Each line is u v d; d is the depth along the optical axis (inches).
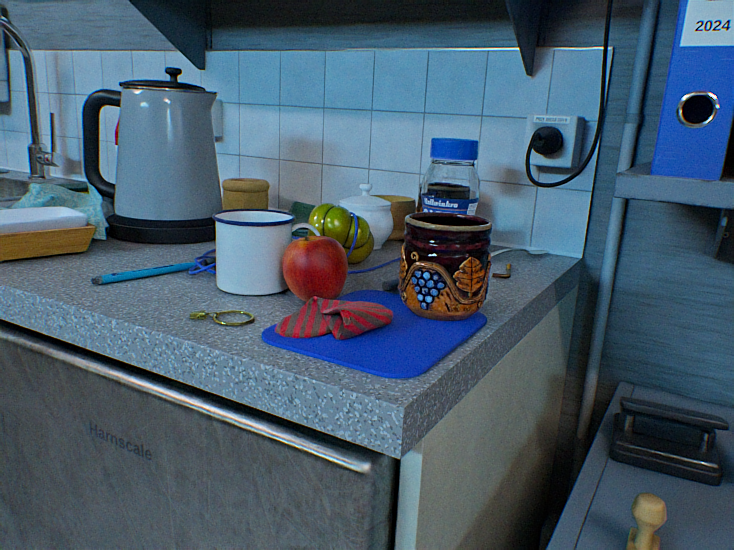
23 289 24.45
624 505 24.38
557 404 37.30
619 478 26.23
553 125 33.56
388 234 34.91
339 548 18.40
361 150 42.01
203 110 34.12
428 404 17.79
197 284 26.41
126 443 22.74
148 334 20.90
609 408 32.68
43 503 26.67
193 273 27.15
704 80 21.66
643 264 34.69
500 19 35.96
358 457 17.73
